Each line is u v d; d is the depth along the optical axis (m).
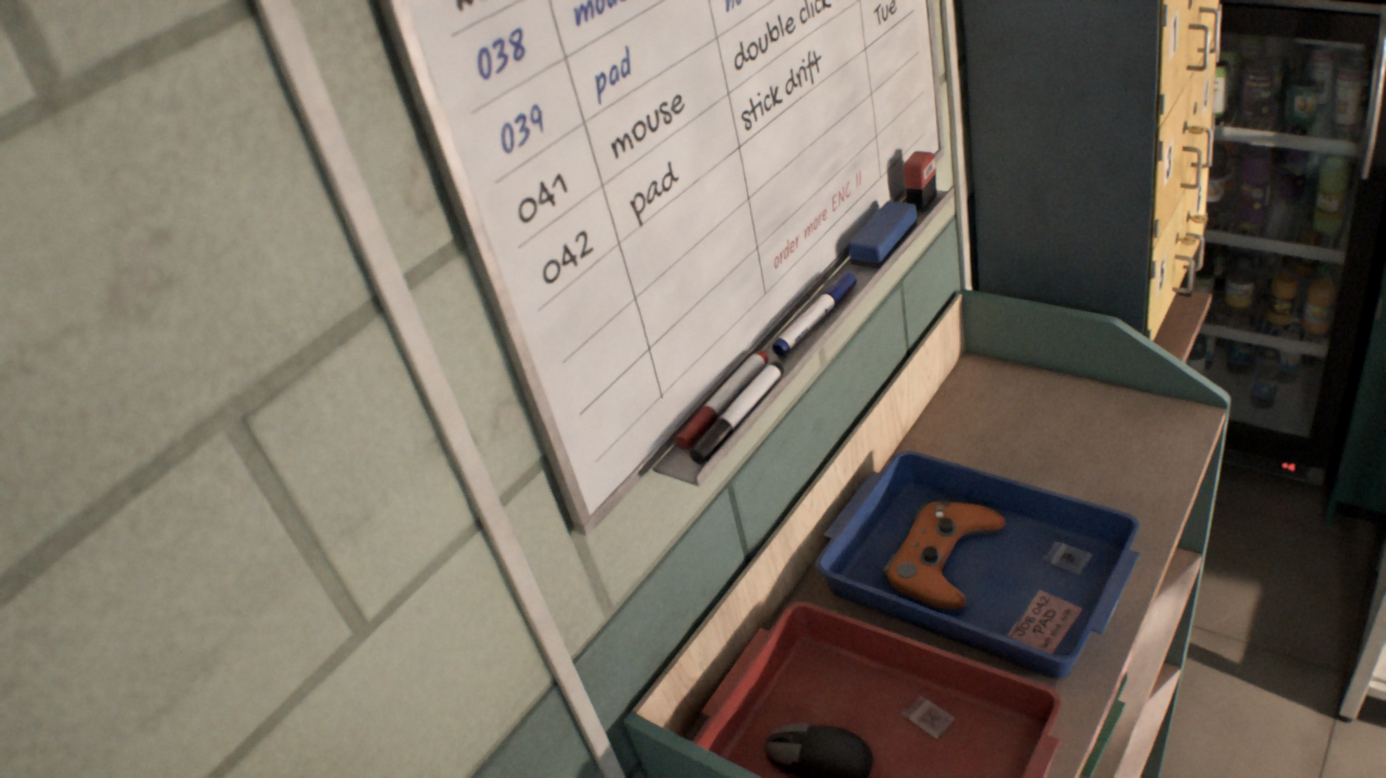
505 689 0.812
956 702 0.998
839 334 1.156
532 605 0.804
